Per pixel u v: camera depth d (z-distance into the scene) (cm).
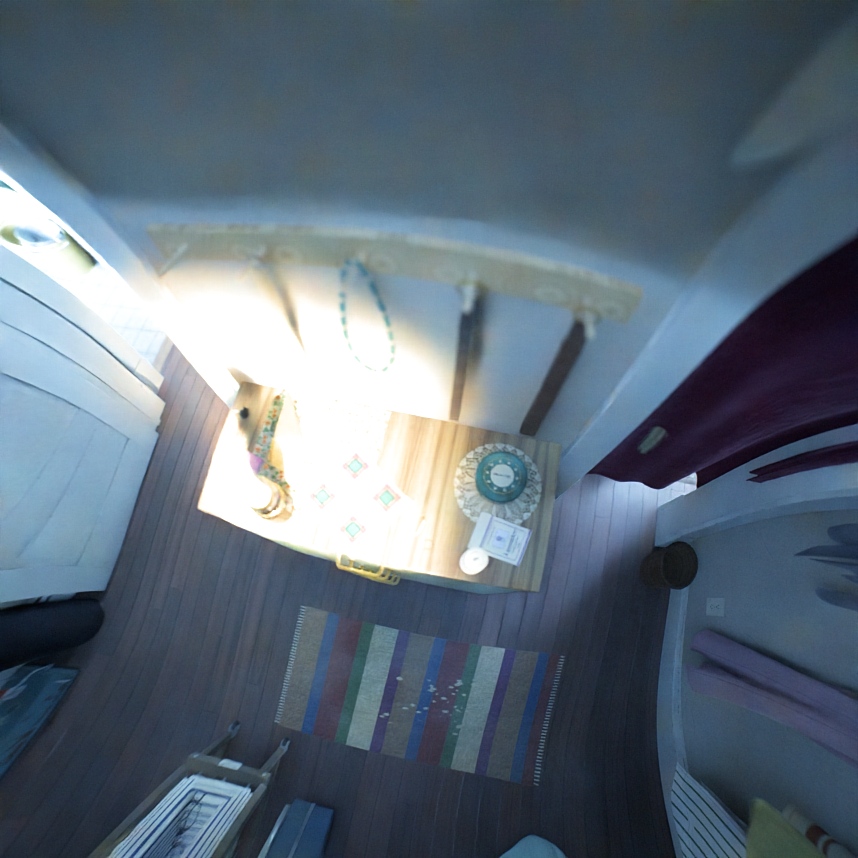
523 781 143.3
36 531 136.8
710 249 40.6
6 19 38.1
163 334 225.7
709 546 153.0
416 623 171.1
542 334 66.3
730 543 138.8
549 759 146.6
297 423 99.6
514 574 91.7
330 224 53.1
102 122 42.7
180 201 51.1
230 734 143.0
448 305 65.2
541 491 98.7
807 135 23.7
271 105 36.5
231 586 174.9
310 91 34.6
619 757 146.6
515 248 51.0
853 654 96.1
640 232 42.2
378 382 94.6
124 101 39.8
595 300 53.1
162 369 216.6
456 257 52.5
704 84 28.5
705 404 100.6
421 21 28.4
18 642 136.0
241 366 101.8
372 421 104.9
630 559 179.4
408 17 28.3
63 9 35.6
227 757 146.8
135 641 162.9
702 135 31.0
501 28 27.7
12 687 152.5
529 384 81.4
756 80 28.3
